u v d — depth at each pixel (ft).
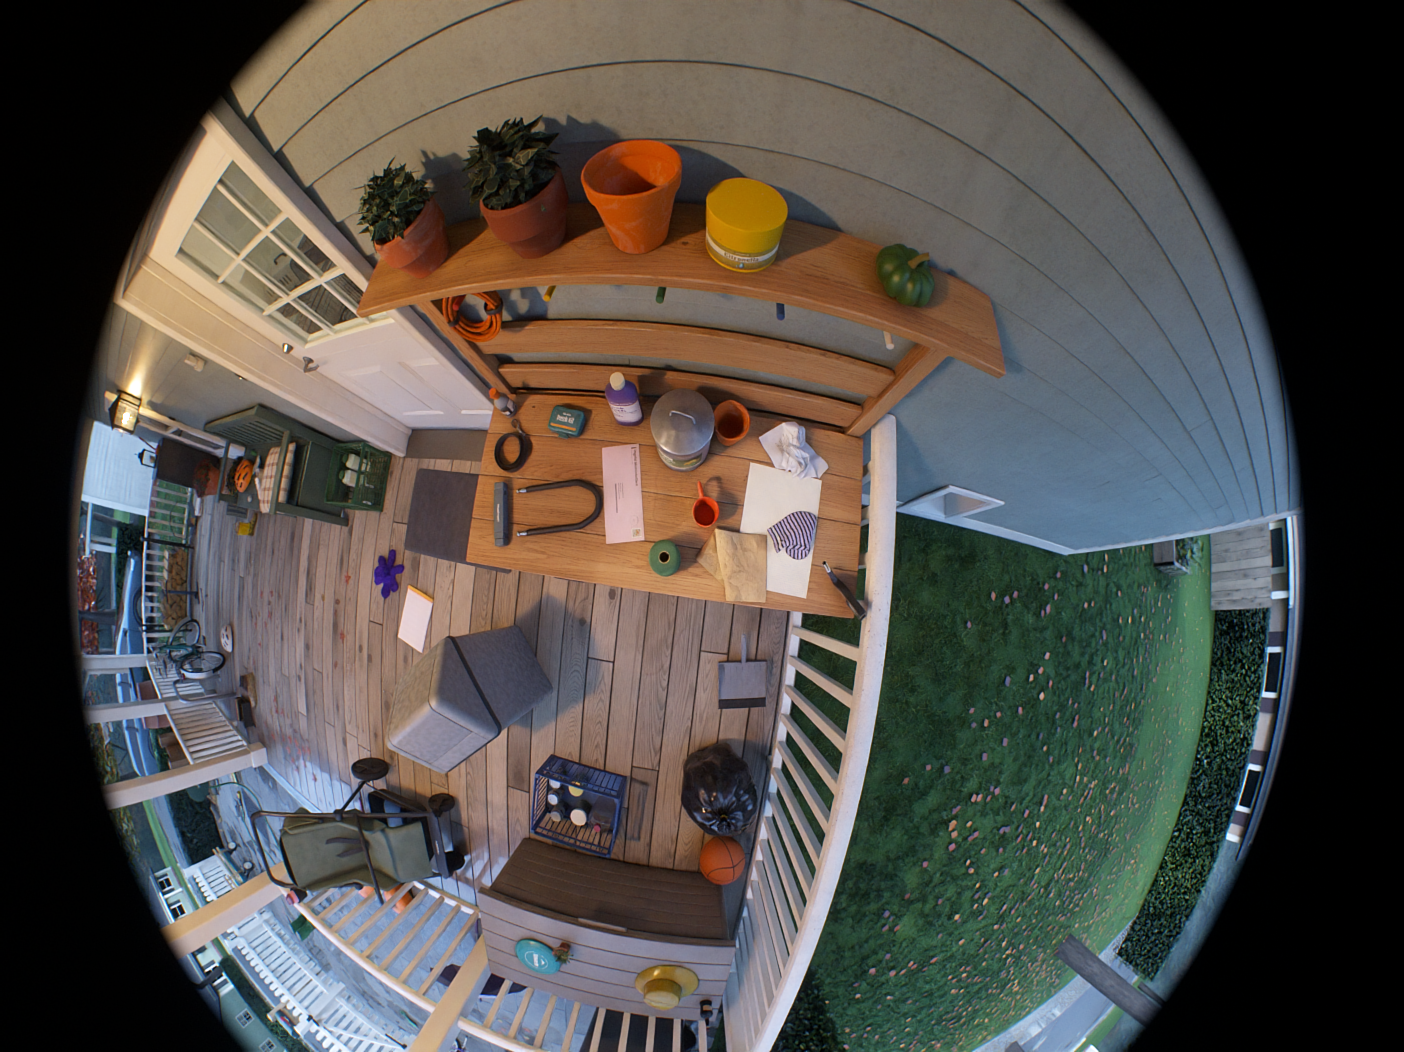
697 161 1.234
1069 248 0.844
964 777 5.754
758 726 5.870
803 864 3.562
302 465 4.749
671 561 3.001
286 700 5.875
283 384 2.953
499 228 1.158
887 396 2.549
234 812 5.464
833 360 2.385
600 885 4.905
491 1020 2.933
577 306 2.382
